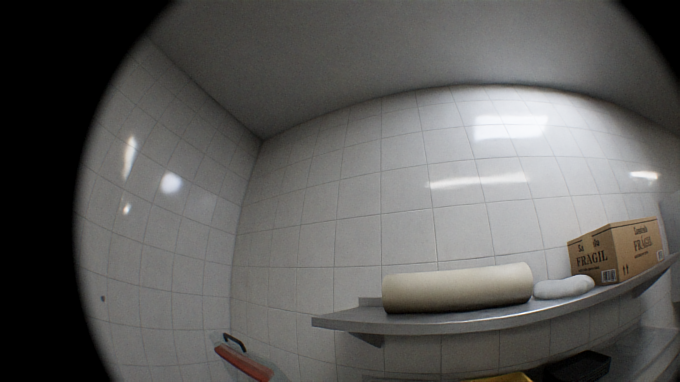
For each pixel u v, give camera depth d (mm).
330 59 683
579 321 425
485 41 562
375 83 866
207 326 624
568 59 471
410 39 606
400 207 720
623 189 467
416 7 435
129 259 245
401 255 667
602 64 353
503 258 576
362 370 575
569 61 480
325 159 902
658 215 338
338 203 797
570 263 462
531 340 468
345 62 715
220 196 841
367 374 566
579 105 636
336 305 671
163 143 406
